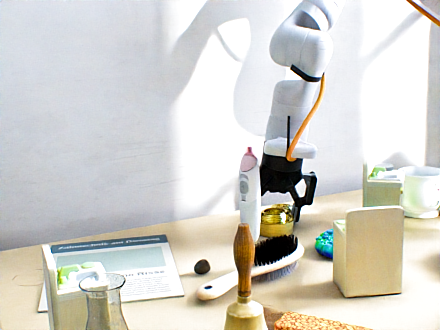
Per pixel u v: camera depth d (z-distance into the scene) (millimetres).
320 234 1137
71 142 1246
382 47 1496
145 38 1265
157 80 1292
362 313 890
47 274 768
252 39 1359
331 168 1505
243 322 779
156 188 1336
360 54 1476
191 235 1231
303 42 1075
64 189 1258
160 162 1329
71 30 1205
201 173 1371
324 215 1318
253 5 1345
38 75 1197
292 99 1113
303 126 1110
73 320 774
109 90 1256
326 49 1075
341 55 1456
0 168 1202
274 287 985
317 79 1100
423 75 1561
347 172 1525
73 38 1209
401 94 1545
